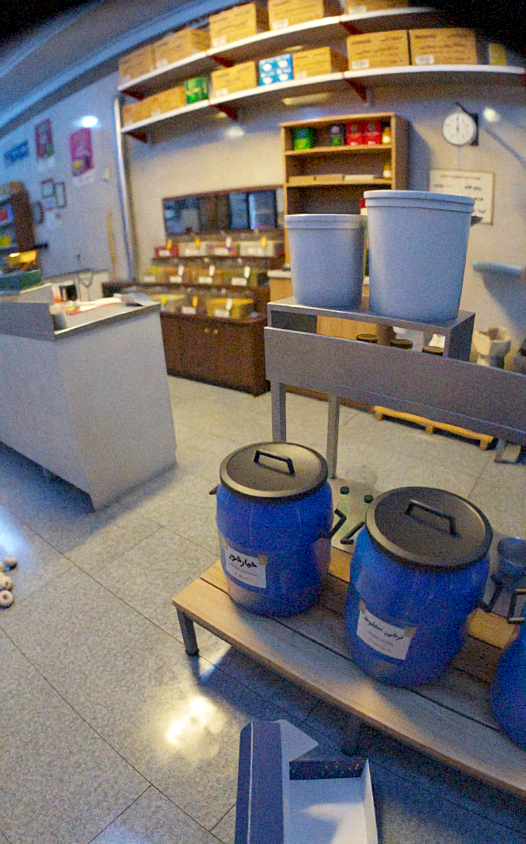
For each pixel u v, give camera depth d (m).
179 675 1.373
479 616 1.176
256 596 1.182
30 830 0.916
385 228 0.967
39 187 4.745
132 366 2.073
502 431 0.990
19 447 2.513
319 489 1.072
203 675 1.371
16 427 2.407
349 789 1.026
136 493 2.287
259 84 2.400
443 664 0.957
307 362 1.261
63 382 1.807
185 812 0.995
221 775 1.085
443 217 0.895
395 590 0.860
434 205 0.878
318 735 1.174
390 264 1.005
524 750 0.821
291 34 2.066
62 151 4.207
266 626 1.211
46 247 5.135
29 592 1.699
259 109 2.766
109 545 1.941
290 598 1.177
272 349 1.316
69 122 3.930
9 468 2.591
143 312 2.015
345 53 2.192
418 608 0.849
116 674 1.376
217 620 1.237
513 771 0.784
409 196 0.881
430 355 1.026
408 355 1.061
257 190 3.121
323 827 0.944
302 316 1.409
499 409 0.972
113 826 0.953
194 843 0.922
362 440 2.659
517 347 2.534
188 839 0.931
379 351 1.106
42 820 0.946
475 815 0.909
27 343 1.876
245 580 1.166
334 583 1.336
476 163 2.144
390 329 2.827
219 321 3.173
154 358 2.164
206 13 2.482
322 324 2.872
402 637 0.901
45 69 3.399
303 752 0.973
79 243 4.742
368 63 1.914
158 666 1.403
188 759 1.127
